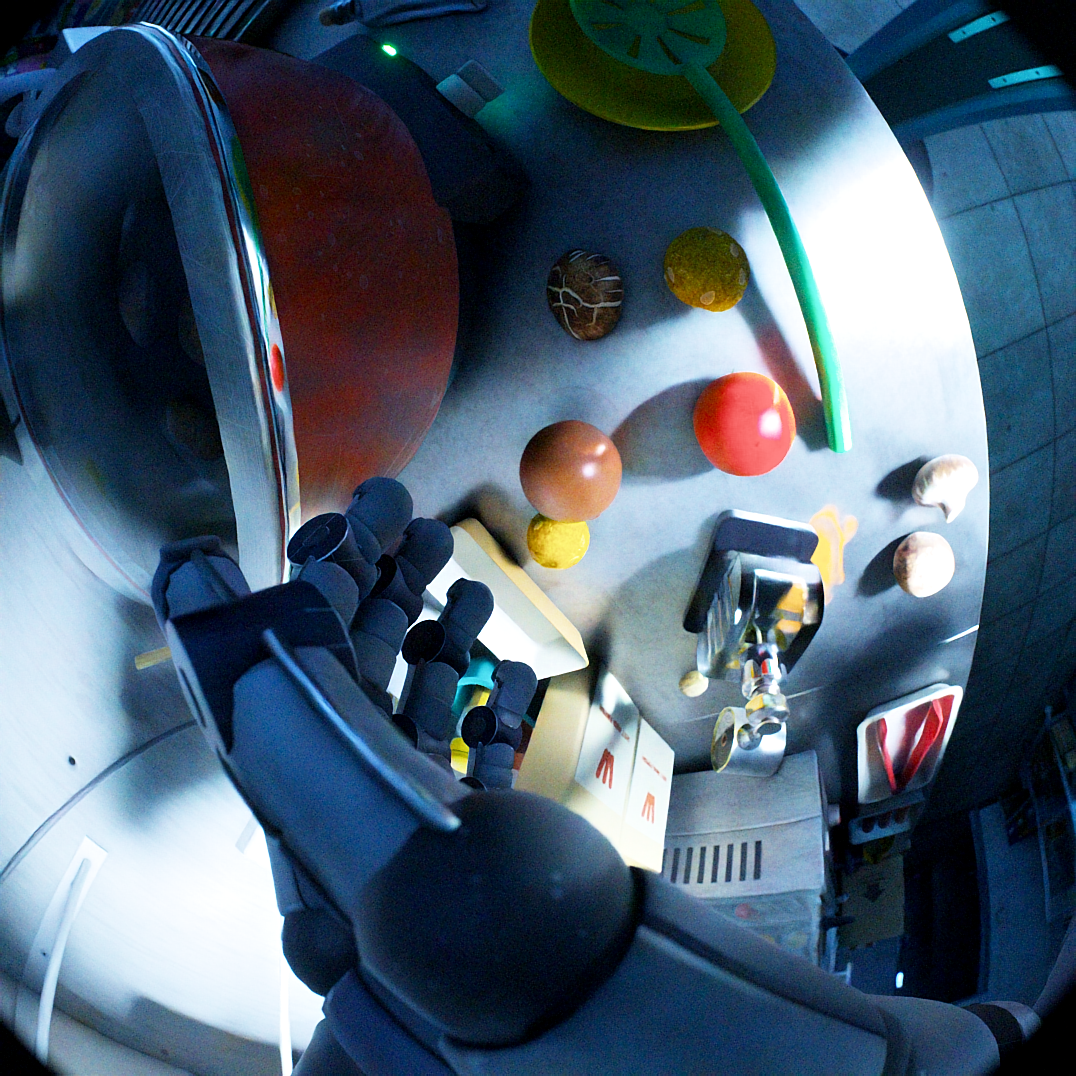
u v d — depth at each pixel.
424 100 0.103
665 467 0.255
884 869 0.727
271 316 0.068
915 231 0.120
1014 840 1.212
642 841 0.330
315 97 0.065
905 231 0.123
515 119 0.152
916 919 2.986
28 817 0.113
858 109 0.090
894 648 0.280
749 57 0.090
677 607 0.320
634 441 0.251
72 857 0.129
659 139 0.143
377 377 0.118
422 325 0.133
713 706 0.385
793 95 0.102
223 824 0.257
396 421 0.144
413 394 0.148
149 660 0.197
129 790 0.203
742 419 0.179
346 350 0.098
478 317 0.229
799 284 0.149
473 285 0.194
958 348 0.144
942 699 0.291
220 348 0.066
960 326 0.136
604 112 0.128
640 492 0.271
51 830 0.126
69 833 0.139
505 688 0.109
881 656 0.289
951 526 0.205
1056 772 0.917
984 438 0.163
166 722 0.257
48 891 0.091
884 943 1.600
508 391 0.254
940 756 0.321
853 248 0.143
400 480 0.319
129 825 0.188
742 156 0.119
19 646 0.163
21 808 0.111
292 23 0.105
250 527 0.096
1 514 0.169
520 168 0.170
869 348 0.171
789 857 0.293
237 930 0.208
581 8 0.084
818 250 0.152
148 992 0.102
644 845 0.330
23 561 0.184
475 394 0.261
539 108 0.146
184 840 0.221
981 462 0.171
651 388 0.229
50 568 0.206
